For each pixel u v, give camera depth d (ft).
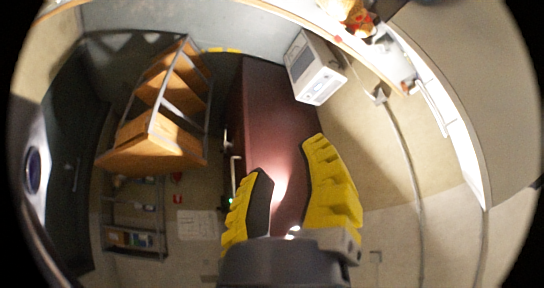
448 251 0.908
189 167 3.148
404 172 2.099
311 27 1.057
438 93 0.736
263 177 0.388
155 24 2.452
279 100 3.816
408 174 2.021
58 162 1.335
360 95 3.089
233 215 0.281
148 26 2.404
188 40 3.276
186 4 2.311
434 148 1.619
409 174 1.963
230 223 0.271
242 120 3.106
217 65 4.352
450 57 0.375
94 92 3.141
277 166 2.965
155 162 2.629
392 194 2.245
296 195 2.868
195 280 4.582
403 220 1.915
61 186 1.337
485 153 0.238
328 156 0.247
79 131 2.505
